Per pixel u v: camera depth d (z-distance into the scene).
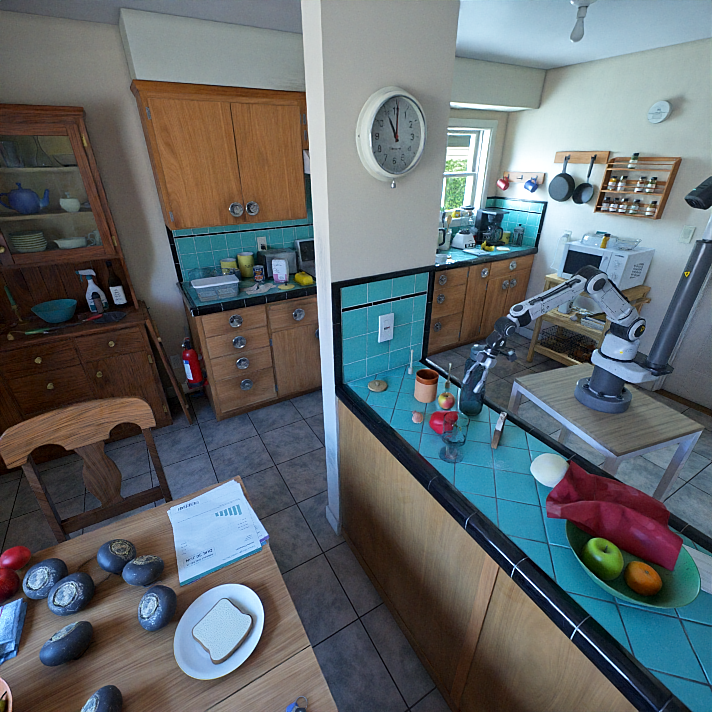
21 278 2.280
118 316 2.338
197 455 2.474
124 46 2.056
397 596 1.512
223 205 2.406
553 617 0.778
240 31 2.075
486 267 3.440
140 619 0.868
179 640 0.850
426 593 1.283
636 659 0.689
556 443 1.194
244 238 2.845
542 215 3.548
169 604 0.874
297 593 1.689
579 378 1.495
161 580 0.988
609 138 2.939
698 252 1.024
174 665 0.823
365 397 1.437
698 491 2.185
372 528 1.567
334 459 1.729
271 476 2.305
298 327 2.708
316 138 1.147
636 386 3.172
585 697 0.774
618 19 2.017
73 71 2.046
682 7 1.856
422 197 1.354
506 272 3.609
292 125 2.417
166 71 1.988
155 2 1.756
